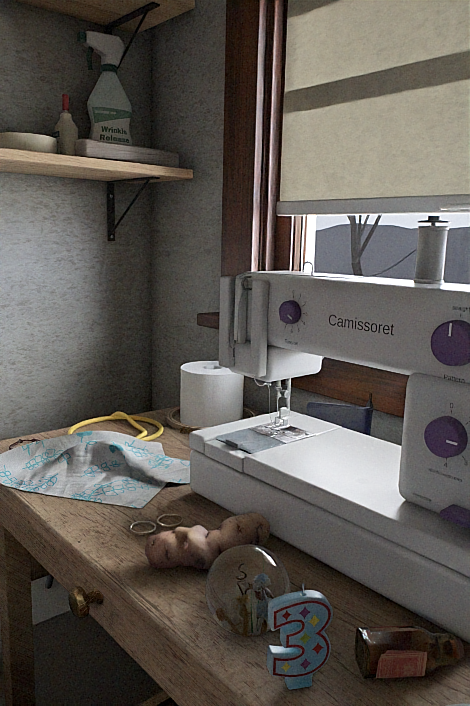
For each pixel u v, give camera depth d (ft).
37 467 2.793
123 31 4.309
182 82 4.230
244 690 1.465
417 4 2.868
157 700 4.015
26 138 3.511
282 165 3.643
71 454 2.829
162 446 3.145
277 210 3.679
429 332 1.754
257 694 1.453
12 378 4.205
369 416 2.764
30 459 2.807
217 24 3.888
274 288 2.227
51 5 3.855
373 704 1.432
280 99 3.677
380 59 3.053
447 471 1.742
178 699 1.859
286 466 2.165
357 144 3.212
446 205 2.739
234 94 3.750
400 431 3.164
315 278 2.132
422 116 2.908
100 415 4.717
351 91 3.204
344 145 3.278
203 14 3.981
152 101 4.531
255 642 1.640
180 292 4.531
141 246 4.702
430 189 2.919
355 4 3.129
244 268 3.860
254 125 3.646
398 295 1.831
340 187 3.330
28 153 3.313
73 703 3.953
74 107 4.169
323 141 3.384
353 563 1.904
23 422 4.312
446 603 1.661
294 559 2.070
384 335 1.875
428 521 1.767
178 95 4.281
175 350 4.668
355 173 3.243
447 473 1.742
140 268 4.730
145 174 3.853
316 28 3.339
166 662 1.890
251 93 3.635
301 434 2.525
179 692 1.850
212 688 1.529
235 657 1.579
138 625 1.795
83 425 3.439
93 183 4.354
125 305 4.697
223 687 1.491
